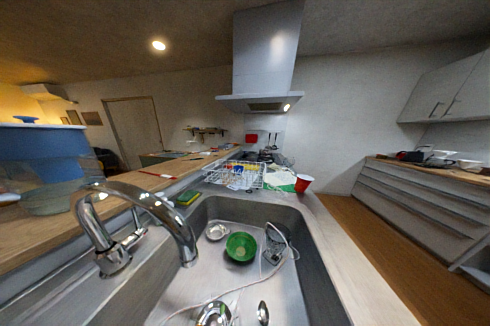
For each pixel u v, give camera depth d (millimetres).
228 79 1603
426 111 1115
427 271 825
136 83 1932
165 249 321
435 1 771
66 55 1402
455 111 942
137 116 2191
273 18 823
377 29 982
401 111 1325
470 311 639
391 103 1319
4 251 172
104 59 1467
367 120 1423
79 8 859
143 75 1846
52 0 809
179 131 2081
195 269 377
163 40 1144
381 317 190
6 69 1759
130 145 2546
